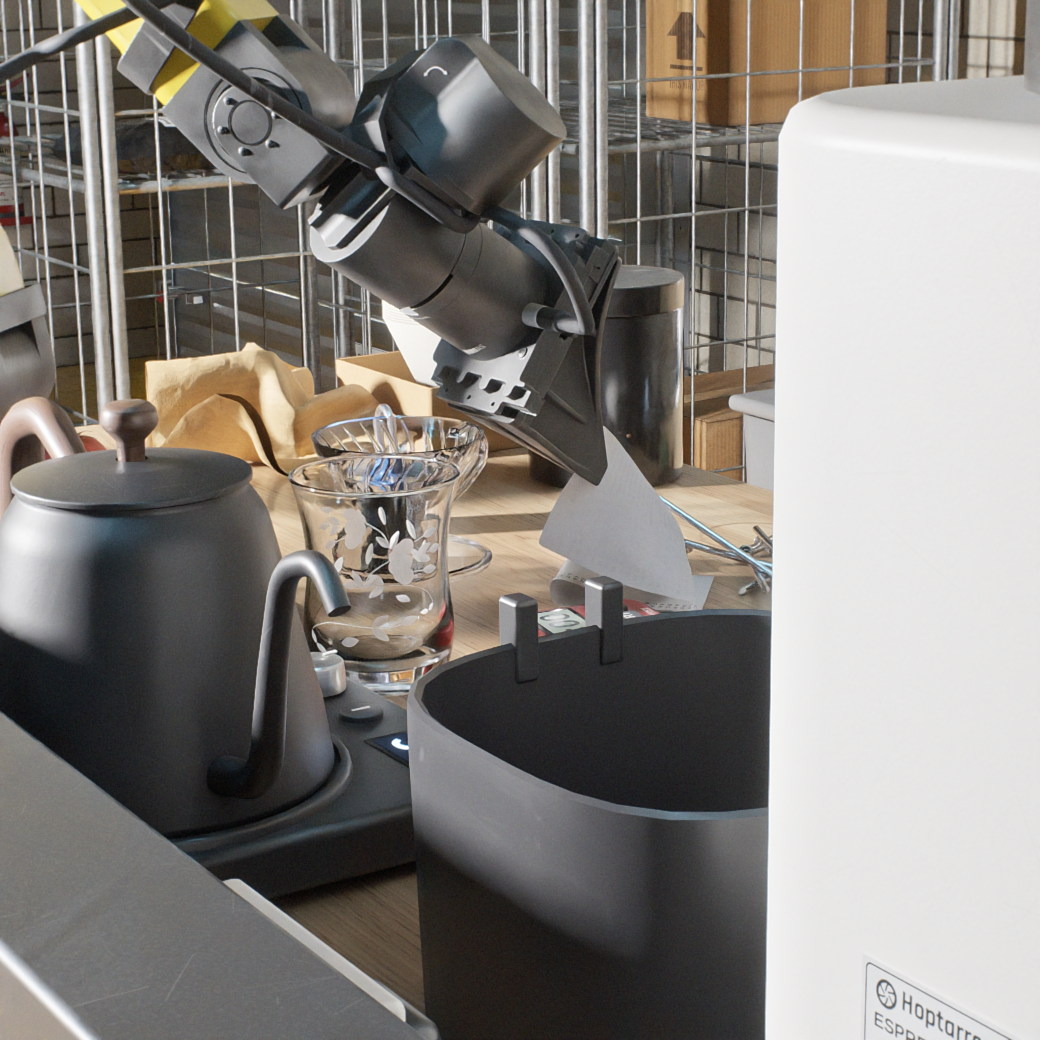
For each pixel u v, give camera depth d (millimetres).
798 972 512
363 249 1055
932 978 472
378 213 1054
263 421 1544
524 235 1047
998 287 426
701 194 4600
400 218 1056
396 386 1564
